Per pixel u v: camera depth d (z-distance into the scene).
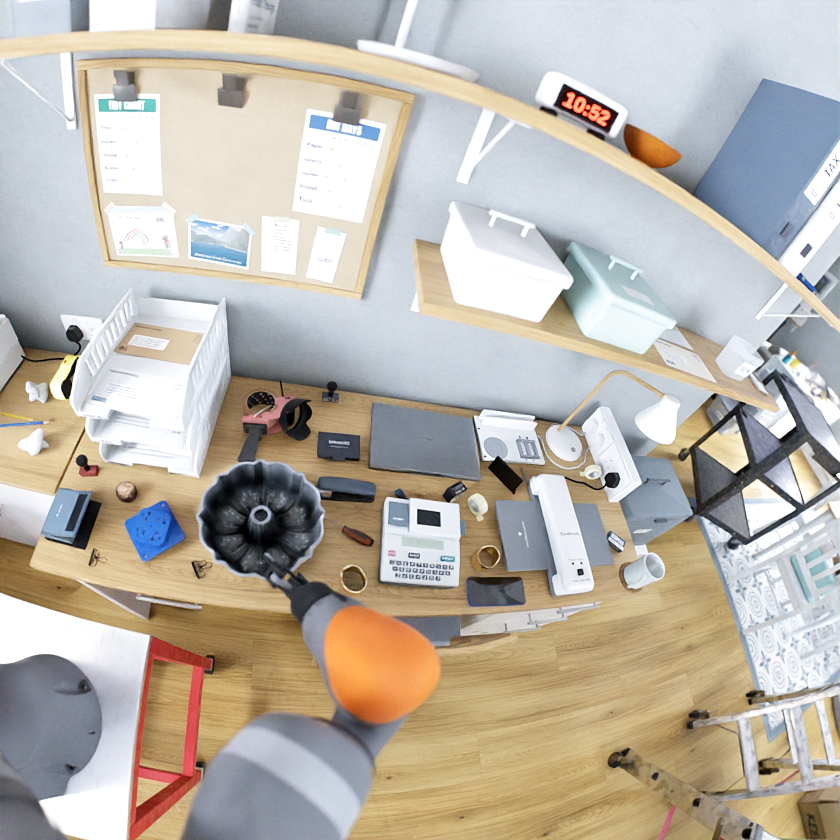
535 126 0.407
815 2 0.303
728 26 0.396
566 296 0.802
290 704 1.091
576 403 1.277
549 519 0.964
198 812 0.175
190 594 0.644
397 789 0.987
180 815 0.714
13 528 0.874
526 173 0.682
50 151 0.481
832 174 0.400
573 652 1.505
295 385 1.072
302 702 1.109
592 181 0.692
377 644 0.385
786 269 0.567
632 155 0.559
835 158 0.375
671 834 0.959
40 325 0.799
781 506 2.841
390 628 0.415
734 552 2.229
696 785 1.129
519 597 0.852
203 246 0.725
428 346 1.037
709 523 2.338
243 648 1.164
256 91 0.505
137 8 0.230
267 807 0.182
